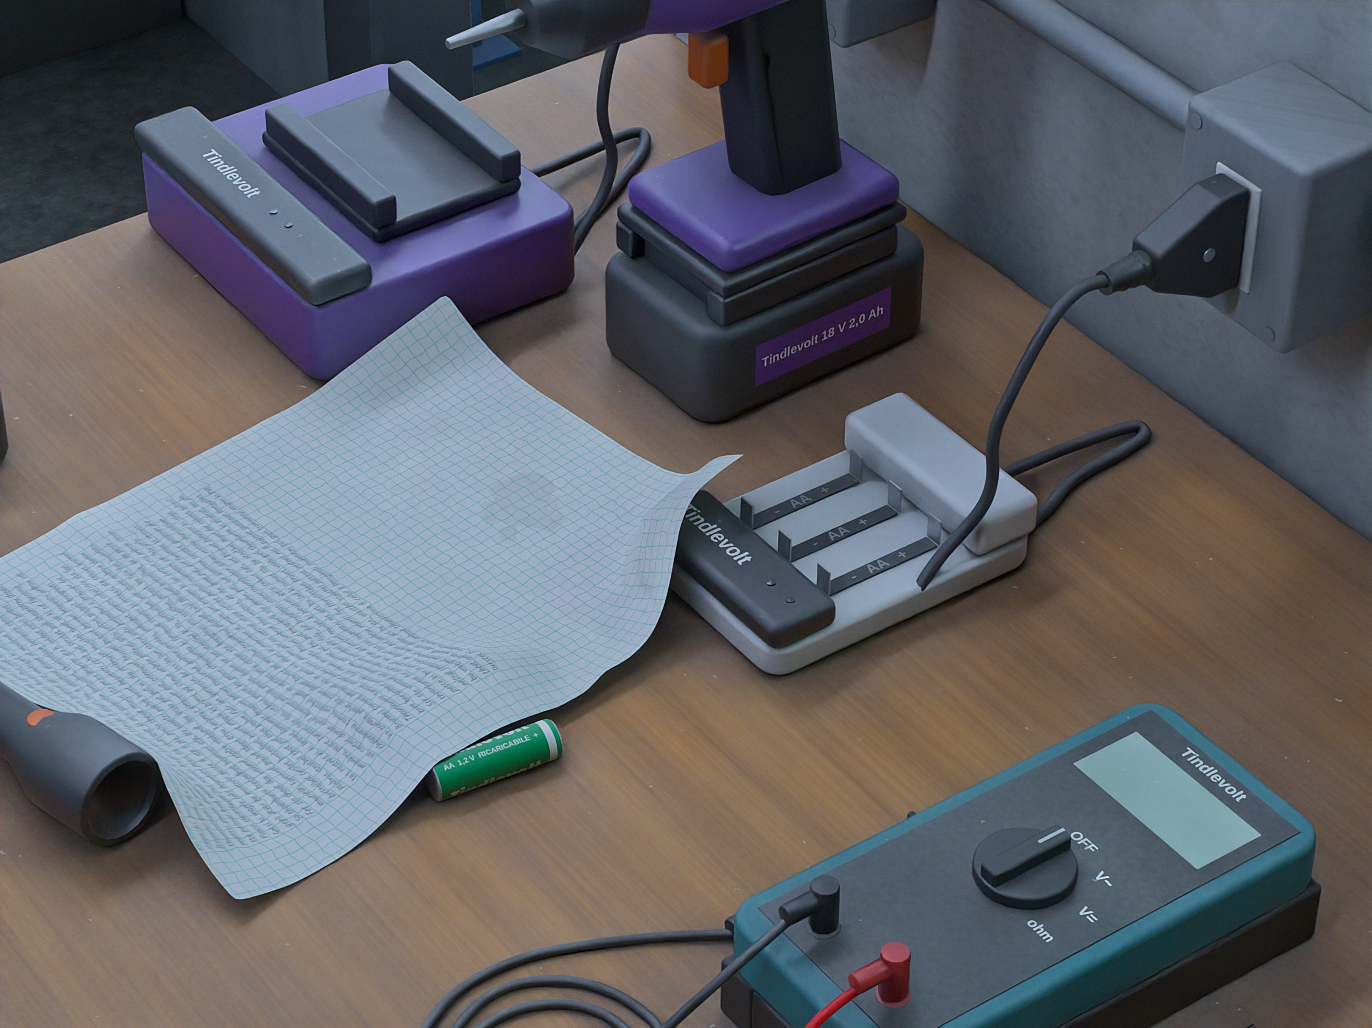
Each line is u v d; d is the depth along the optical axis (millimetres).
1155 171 1404
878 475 1343
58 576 1316
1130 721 1185
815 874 1126
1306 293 1284
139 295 1463
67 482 1362
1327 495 1387
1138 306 1447
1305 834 1142
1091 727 1184
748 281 1360
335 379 1409
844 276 1398
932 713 1259
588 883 1189
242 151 1457
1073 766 1167
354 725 1236
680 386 1391
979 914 1111
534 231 1435
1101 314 1470
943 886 1121
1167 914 1112
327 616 1298
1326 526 1346
